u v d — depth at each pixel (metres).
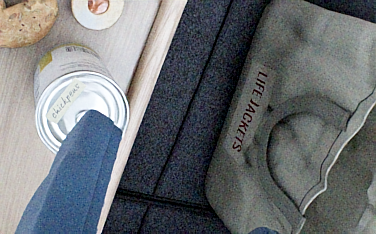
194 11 0.740
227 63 0.789
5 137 0.447
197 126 0.818
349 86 0.543
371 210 0.699
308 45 0.667
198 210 0.902
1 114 0.437
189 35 0.750
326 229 0.780
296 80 0.657
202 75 0.785
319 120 0.584
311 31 0.658
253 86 0.763
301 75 0.647
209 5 0.743
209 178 0.840
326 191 0.807
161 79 0.763
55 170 0.094
